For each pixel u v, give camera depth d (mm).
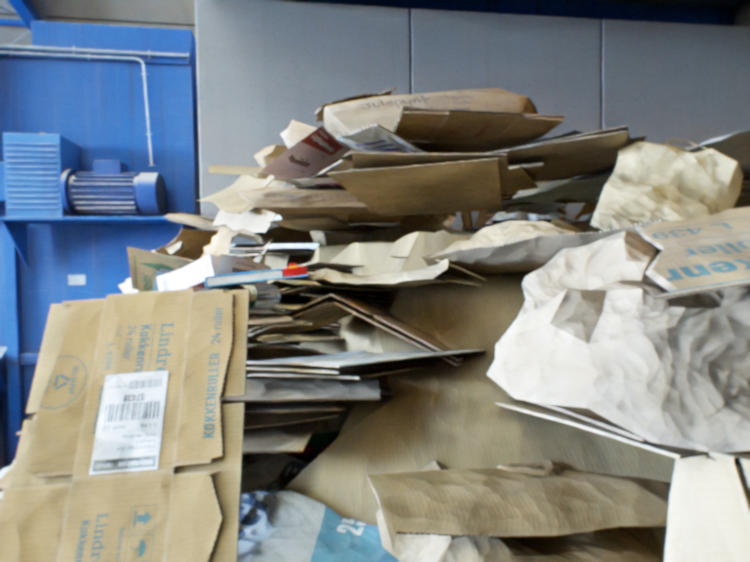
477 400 940
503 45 3483
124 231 3522
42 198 3148
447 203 1461
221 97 3215
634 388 604
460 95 1135
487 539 670
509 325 1055
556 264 829
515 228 1114
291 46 3273
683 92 3691
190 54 3602
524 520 679
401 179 1196
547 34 3528
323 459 945
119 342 839
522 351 695
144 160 3532
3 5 8554
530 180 1327
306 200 1617
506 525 666
